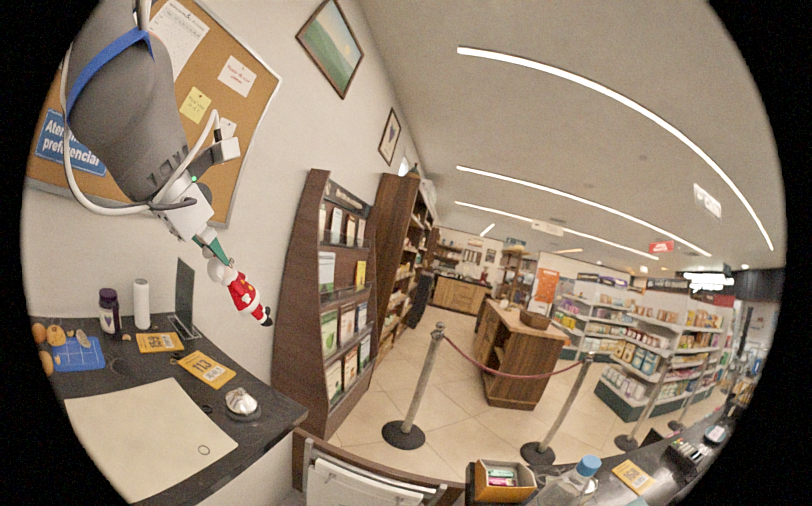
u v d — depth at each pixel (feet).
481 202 16.710
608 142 5.094
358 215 6.067
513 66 4.154
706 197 2.825
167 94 0.391
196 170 0.659
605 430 3.835
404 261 9.763
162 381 0.805
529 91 4.771
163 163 0.464
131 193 0.398
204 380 1.104
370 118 5.495
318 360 3.387
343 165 4.921
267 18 1.776
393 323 8.555
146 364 0.818
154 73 0.276
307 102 3.224
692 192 4.088
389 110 6.481
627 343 5.969
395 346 9.934
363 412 4.918
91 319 0.584
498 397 6.025
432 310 18.848
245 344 2.964
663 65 1.647
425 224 10.870
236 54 1.666
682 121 2.363
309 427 3.298
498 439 4.356
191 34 1.009
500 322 7.940
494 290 13.201
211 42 1.286
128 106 0.232
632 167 5.467
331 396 3.734
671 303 4.688
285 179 3.317
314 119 3.541
